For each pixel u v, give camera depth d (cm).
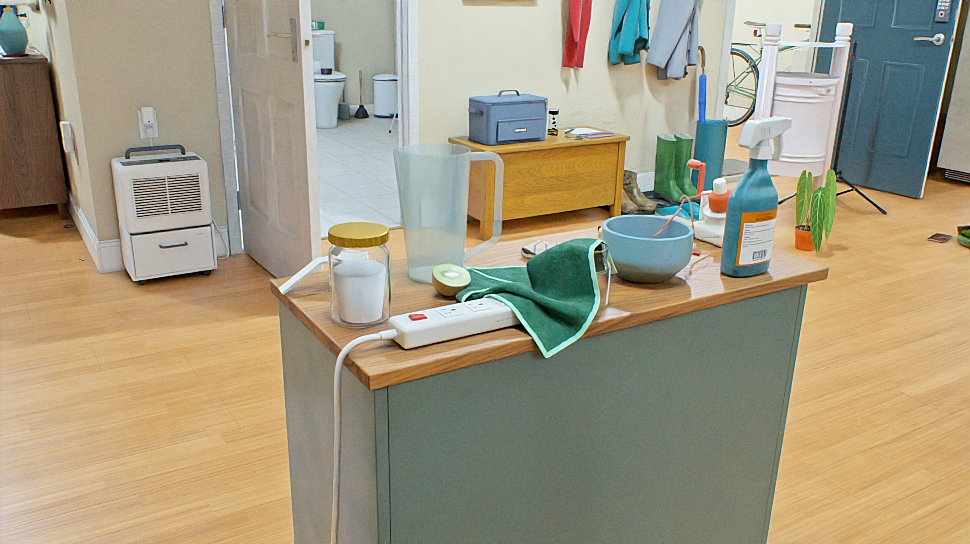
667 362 127.1
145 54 339.0
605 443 125.2
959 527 197.8
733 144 677.5
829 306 334.4
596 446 124.3
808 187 406.7
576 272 116.9
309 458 129.1
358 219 440.7
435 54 406.6
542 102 409.4
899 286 358.8
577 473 123.9
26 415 239.0
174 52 344.5
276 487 207.7
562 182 425.1
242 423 237.2
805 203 411.4
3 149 406.4
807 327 313.1
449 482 111.2
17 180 413.5
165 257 340.6
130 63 337.0
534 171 413.8
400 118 412.8
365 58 766.1
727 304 130.5
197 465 216.3
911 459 226.1
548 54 440.9
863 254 401.4
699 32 491.7
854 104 533.0
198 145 360.6
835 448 230.7
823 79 405.7
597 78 462.5
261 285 344.1
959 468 222.3
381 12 761.0
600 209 472.1
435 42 404.7
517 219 448.5
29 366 268.8
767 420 145.6
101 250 351.1
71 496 202.3
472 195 414.5
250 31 327.7
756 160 130.6
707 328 129.7
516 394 112.8
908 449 231.0
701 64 495.3
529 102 405.4
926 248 412.9
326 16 735.7
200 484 208.2
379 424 102.4
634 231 139.6
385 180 528.2
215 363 273.7
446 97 416.7
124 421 236.9
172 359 275.9
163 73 344.6
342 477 116.4
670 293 127.5
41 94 407.9
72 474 211.3
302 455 132.2
